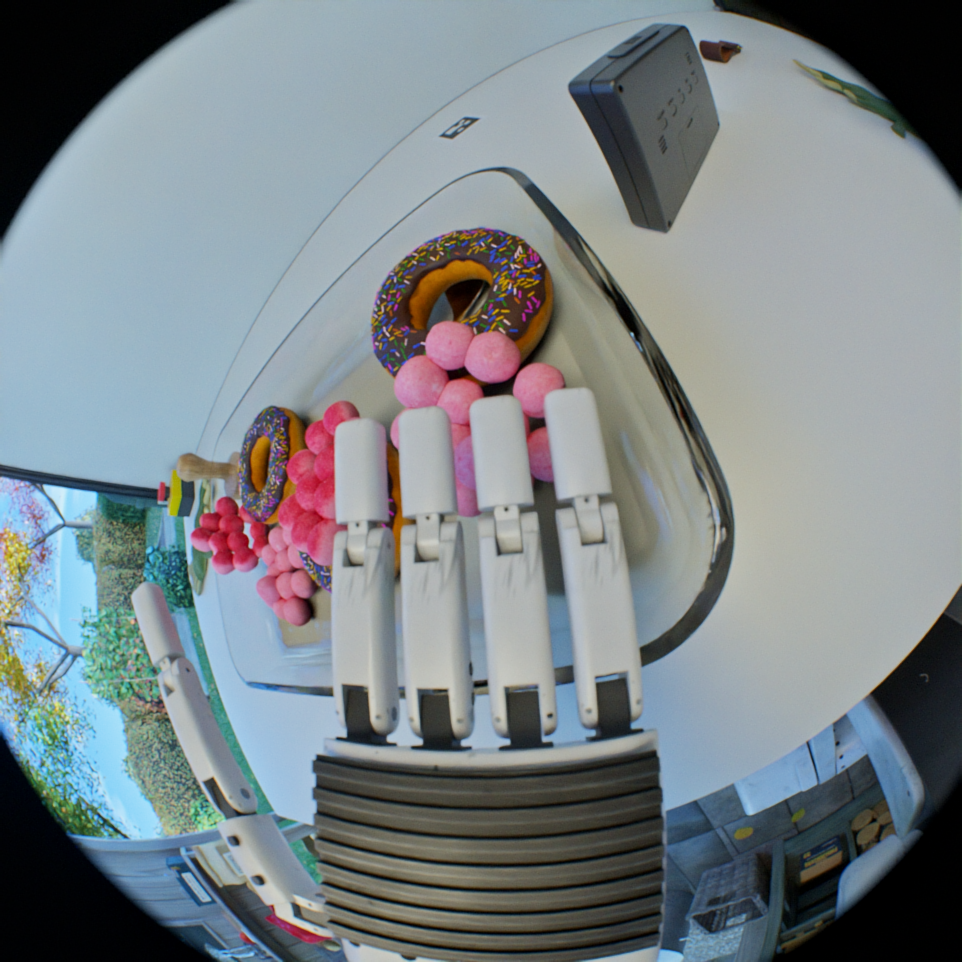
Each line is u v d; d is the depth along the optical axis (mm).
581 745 58
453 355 137
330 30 106
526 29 185
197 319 384
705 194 138
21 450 197
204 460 334
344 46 144
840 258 96
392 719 75
